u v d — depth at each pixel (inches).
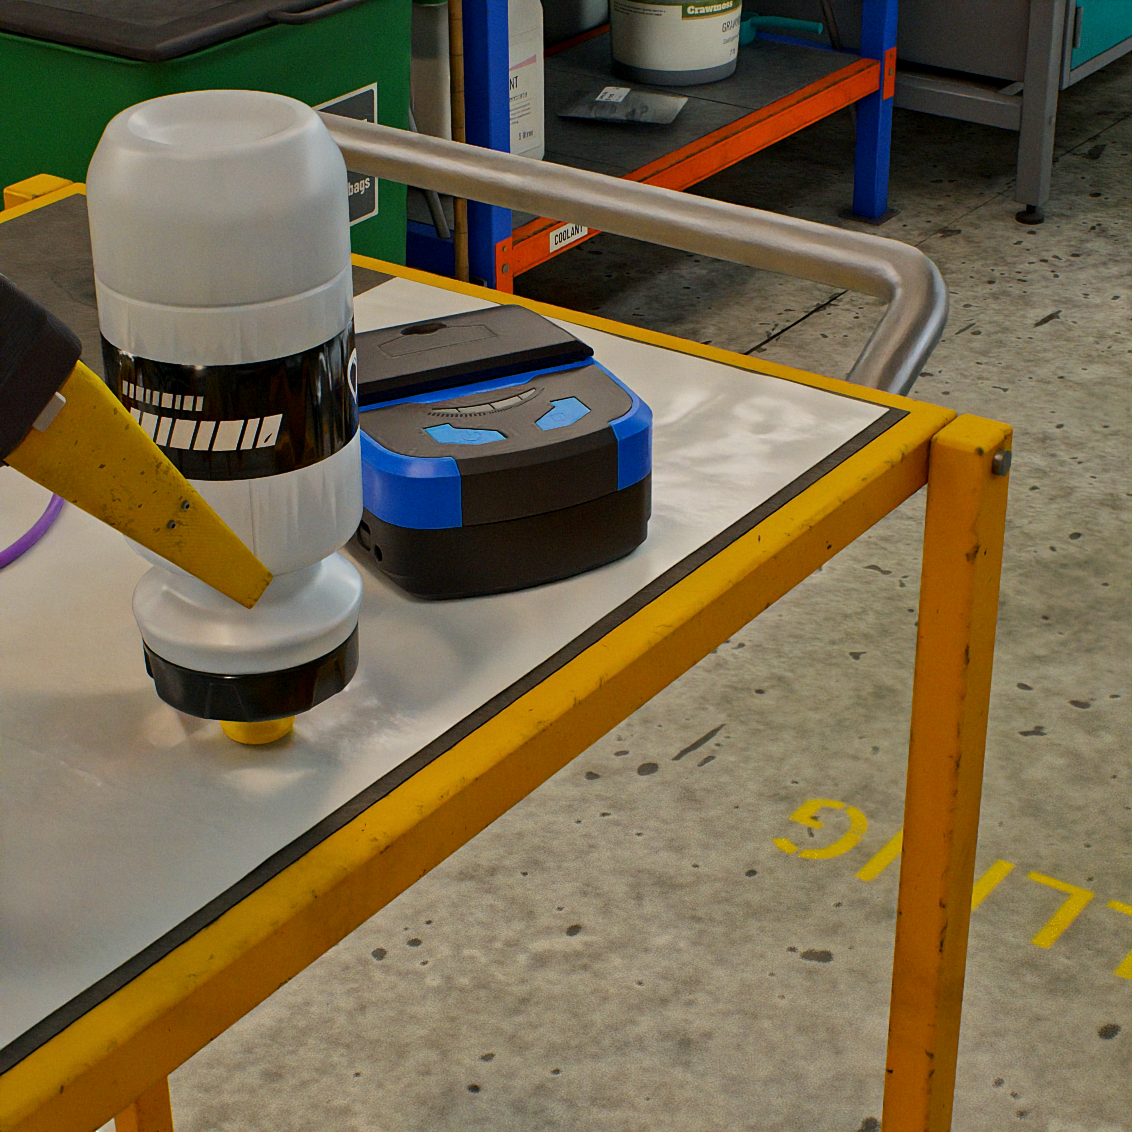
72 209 47.81
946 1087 44.72
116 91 93.99
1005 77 144.67
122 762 30.16
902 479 38.24
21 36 95.17
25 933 27.11
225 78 95.52
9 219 47.41
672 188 126.41
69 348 22.93
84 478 24.31
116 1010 26.02
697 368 40.64
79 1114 25.37
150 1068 26.18
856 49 143.74
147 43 91.44
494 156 46.59
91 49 93.50
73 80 95.13
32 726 30.85
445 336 35.80
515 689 31.75
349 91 102.16
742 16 145.28
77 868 28.19
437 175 47.08
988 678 40.87
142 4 96.04
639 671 32.83
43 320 22.68
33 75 96.35
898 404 39.55
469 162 46.70
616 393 34.67
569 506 33.59
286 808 29.29
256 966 27.31
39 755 30.22
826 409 39.25
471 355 35.18
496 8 109.45
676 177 126.44
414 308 43.09
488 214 113.61
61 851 28.49
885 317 41.52
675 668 33.66
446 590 33.50
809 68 140.28
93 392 23.73
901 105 147.57
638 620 33.37
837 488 36.88
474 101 111.46
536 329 36.02
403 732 30.77
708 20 135.57
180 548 26.37
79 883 27.94
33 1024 25.72
